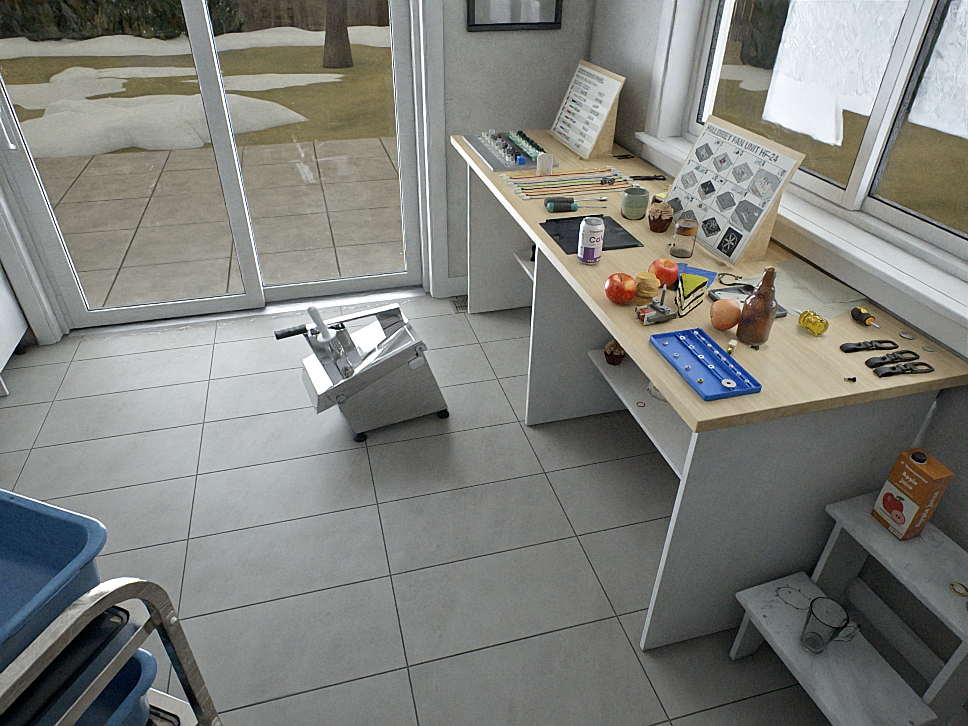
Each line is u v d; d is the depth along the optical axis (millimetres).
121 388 2764
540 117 3079
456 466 2377
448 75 2869
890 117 1665
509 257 3201
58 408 2646
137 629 949
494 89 2953
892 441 1538
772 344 1473
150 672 1072
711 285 1715
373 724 1608
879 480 1616
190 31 2600
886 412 1469
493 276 3236
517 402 2700
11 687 732
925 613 1617
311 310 2182
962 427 1451
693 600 1700
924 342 1485
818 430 1441
